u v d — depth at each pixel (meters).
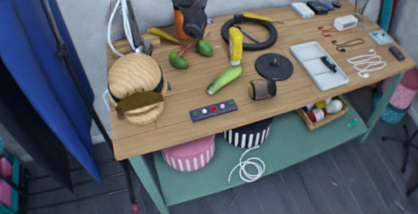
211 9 1.311
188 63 1.093
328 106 1.556
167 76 1.049
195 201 1.487
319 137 1.527
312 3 1.355
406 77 1.497
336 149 1.654
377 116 1.430
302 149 1.482
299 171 1.575
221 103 0.934
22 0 0.579
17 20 0.529
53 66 0.807
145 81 0.776
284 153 1.473
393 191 1.397
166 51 1.151
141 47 0.943
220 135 1.572
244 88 0.992
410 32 1.577
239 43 0.974
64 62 0.950
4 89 0.633
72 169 1.521
